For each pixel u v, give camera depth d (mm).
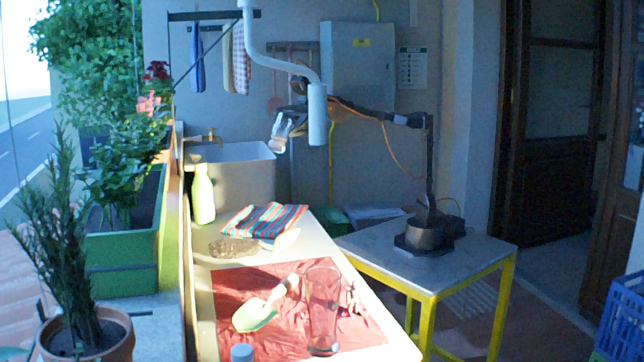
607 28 3338
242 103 2959
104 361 489
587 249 3203
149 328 744
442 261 1453
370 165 3305
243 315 1007
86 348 513
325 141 720
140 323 757
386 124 3255
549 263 3037
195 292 1158
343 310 1055
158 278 851
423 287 1300
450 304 2613
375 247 1572
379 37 2824
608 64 3429
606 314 1543
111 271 788
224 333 985
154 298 841
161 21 2693
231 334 981
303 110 1288
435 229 1508
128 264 816
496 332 1623
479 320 2440
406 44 3139
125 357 517
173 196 1430
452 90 3136
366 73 2864
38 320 1497
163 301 831
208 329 1000
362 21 2776
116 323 578
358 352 919
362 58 2832
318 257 1352
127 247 804
